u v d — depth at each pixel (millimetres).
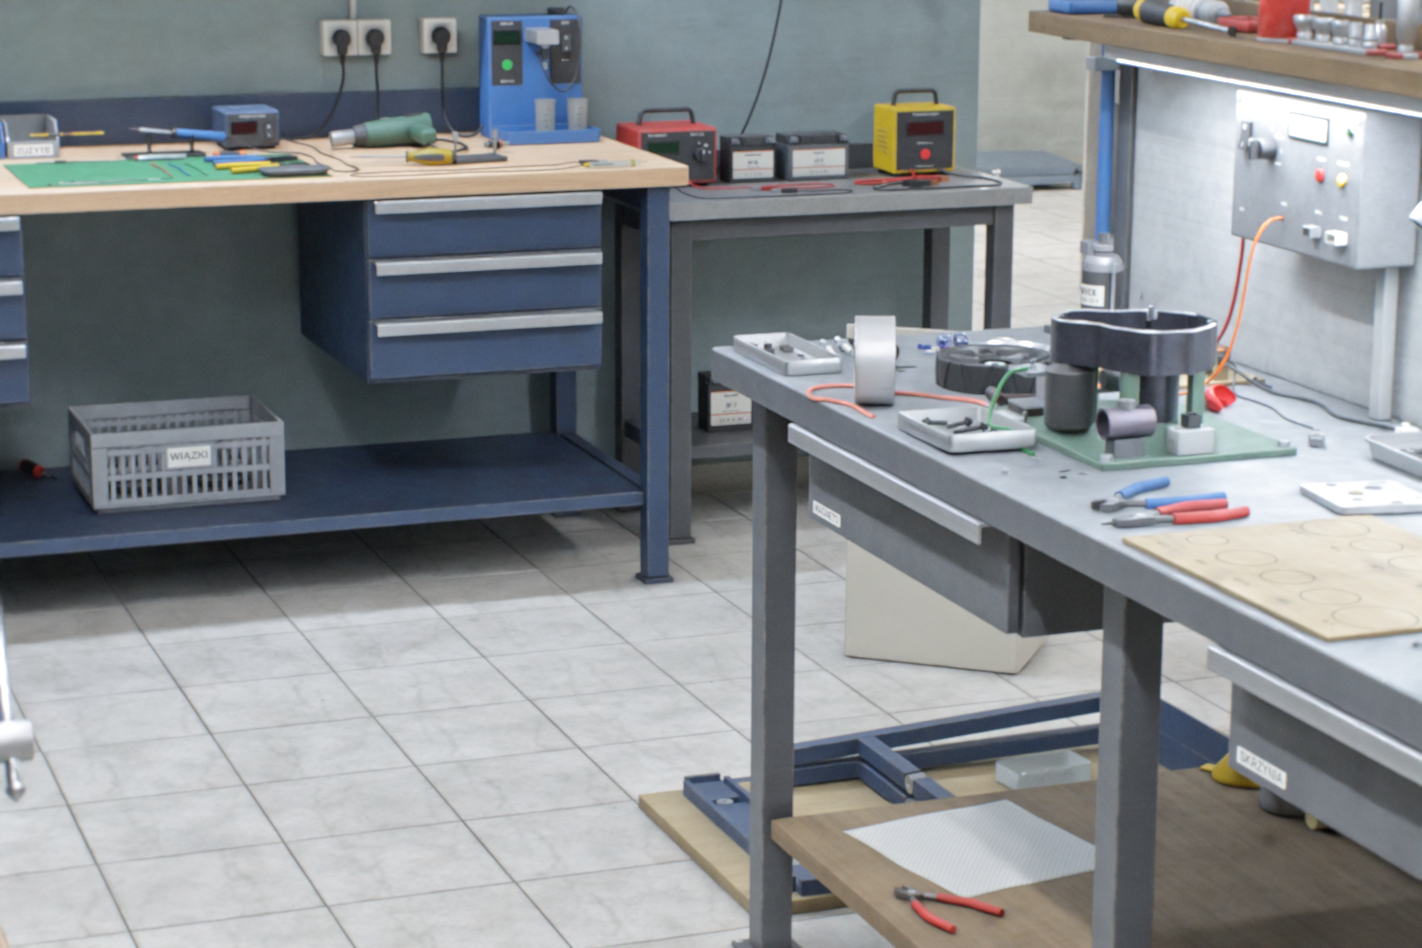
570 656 5864
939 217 6797
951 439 3518
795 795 4992
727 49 6987
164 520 6100
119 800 5025
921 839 4216
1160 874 4088
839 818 4302
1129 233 4356
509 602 6249
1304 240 3738
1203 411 3555
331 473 6522
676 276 6593
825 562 6583
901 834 4236
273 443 6238
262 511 6179
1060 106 13118
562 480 6468
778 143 6925
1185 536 3131
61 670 5757
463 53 6766
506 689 5649
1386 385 3722
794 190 6690
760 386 4036
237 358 6734
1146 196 4306
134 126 6506
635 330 6952
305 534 6806
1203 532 3149
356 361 6184
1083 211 10097
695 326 7108
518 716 5486
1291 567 3009
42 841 4830
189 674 5735
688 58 6958
